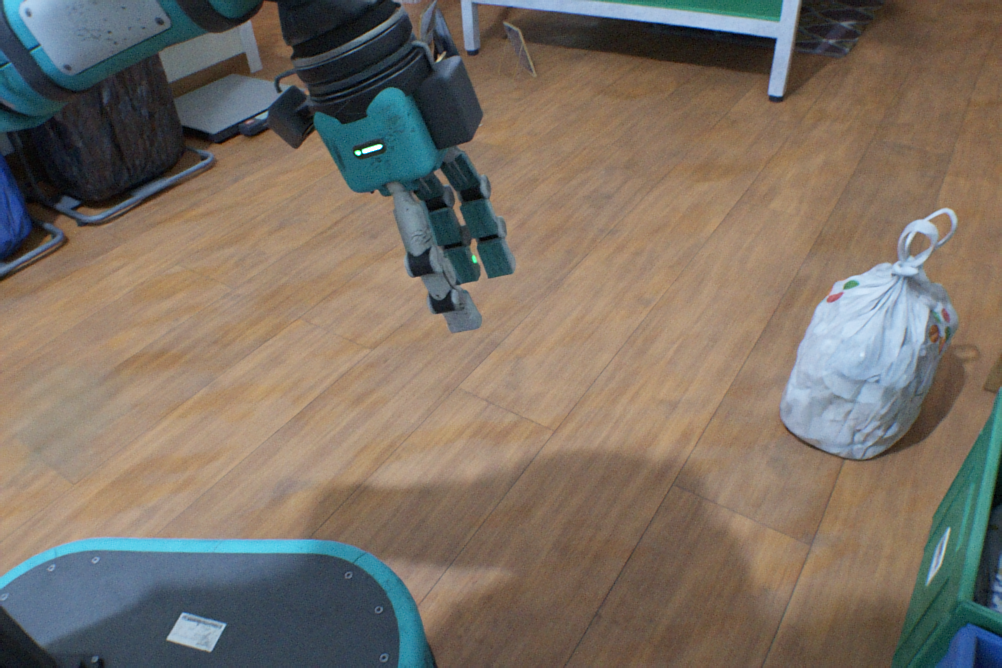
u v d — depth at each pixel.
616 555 0.912
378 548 0.946
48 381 1.265
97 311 1.424
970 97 1.940
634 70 2.243
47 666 0.526
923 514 0.920
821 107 1.936
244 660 0.570
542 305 1.333
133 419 1.173
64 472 1.092
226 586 0.624
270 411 1.164
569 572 0.898
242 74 2.460
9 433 1.167
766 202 1.562
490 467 1.038
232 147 2.003
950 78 2.055
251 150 1.977
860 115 1.883
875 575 0.859
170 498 1.038
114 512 1.025
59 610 0.614
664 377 1.159
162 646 0.583
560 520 0.959
